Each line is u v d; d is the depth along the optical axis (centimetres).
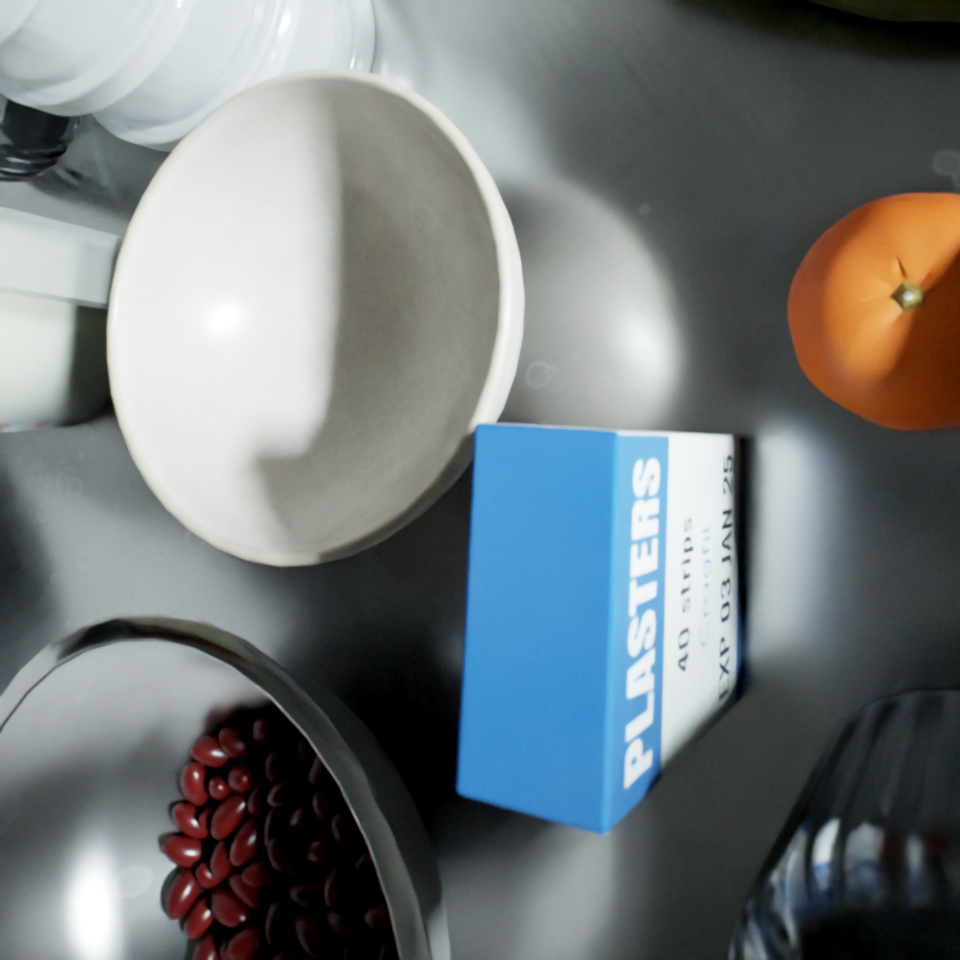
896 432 22.6
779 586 23.4
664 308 25.8
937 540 21.9
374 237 29.4
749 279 24.8
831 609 22.8
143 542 33.9
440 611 27.8
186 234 28.9
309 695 22.1
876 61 24.1
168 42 37.0
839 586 22.8
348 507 25.7
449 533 28.0
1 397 31.1
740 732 23.4
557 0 28.8
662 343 25.7
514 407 27.6
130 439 26.7
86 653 25.9
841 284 20.3
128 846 29.7
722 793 23.4
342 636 29.3
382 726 28.2
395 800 23.0
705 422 24.9
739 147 25.5
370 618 28.9
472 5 30.3
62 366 32.7
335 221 29.5
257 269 30.0
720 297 25.1
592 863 24.7
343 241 29.7
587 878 24.7
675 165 26.3
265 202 29.3
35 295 26.4
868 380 20.0
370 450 27.7
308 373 29.8
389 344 29.4
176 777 30.0
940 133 23.1
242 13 35.3
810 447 23.5
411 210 28.2
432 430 26.7
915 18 22.3
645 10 27.4
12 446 38.1
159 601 33.2
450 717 27.2
